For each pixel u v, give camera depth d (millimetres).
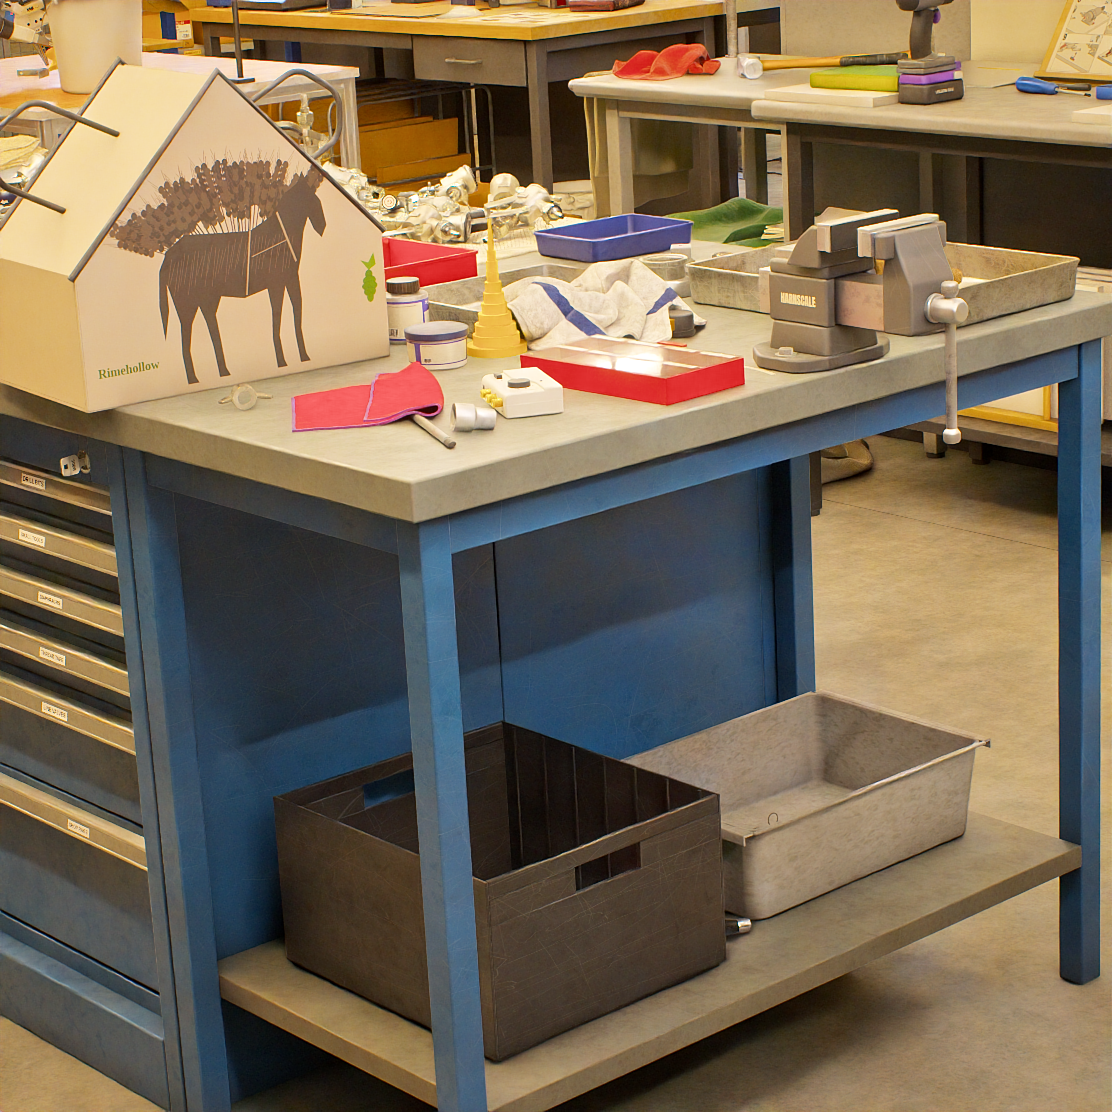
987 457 6330
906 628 5184
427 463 2790
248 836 3404
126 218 3079
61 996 3600
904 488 6163
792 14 6559
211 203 3137
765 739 3796
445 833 2867
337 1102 3451
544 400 2964
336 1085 3496
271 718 3395
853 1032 3563
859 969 3746
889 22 6335
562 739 3728
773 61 6157
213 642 3317
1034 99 5511
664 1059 3518
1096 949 3668
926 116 5382
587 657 3732
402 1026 3192
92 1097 3500
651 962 3217
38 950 3701
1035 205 6052
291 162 3186
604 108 6424
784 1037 3560
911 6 5455
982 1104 3357
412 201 4238
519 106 8987
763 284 3183
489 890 3027
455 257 3603
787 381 3066
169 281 3125
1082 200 5951
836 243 3048
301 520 2939
